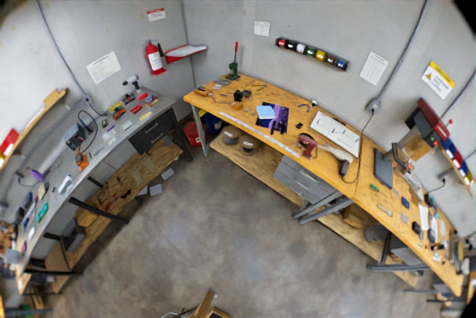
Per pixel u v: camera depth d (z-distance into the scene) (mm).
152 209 1461
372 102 634
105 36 655
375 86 574
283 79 1073
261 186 1607
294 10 571
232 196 1551
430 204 422
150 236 1294
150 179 1471
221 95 1068
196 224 1386
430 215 401
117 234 1268
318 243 1216
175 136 2054
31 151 526
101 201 1302
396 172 646
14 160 365
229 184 1629
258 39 916
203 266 1155
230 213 1449
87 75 746
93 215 1127
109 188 1399
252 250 1237
